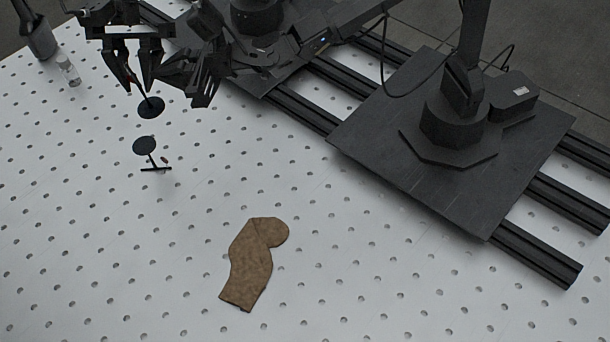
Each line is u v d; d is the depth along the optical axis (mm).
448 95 1031
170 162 1146
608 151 1050
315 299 938
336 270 970
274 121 1202
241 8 1256
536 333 880
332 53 1331
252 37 1301
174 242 1026
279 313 926
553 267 907
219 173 1120
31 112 1262
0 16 2882
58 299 964
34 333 927
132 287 971
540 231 995
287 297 943
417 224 1019
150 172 1132
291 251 998
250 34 1302
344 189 1078
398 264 970
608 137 2151
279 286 957
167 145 1177
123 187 1111
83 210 1081
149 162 1164
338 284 965
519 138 1075
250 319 922
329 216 1054
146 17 1408
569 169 1077
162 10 1479
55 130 1222
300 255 992
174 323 925
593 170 1070
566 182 1059
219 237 1025
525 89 1083
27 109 1269
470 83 939
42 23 1326
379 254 985
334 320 913
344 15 769
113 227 1052
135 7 846
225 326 917
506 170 1029
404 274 957
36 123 1244
